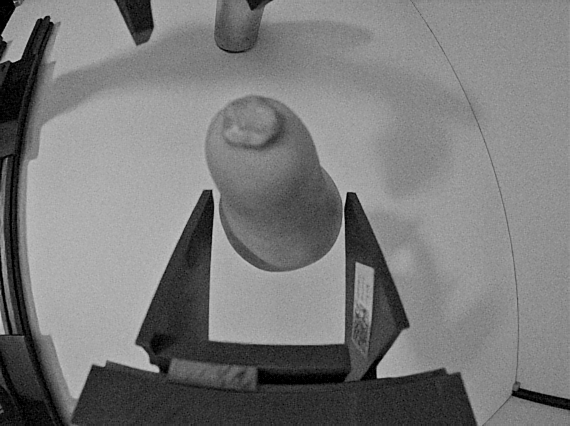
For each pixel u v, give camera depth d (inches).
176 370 2.17
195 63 14.03
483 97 18.89
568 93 10.55
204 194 4.62
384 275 3.03
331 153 14.97
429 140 17.54
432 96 18.93
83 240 10.68
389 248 14.72
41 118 10.94
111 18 13.22
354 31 18.19
